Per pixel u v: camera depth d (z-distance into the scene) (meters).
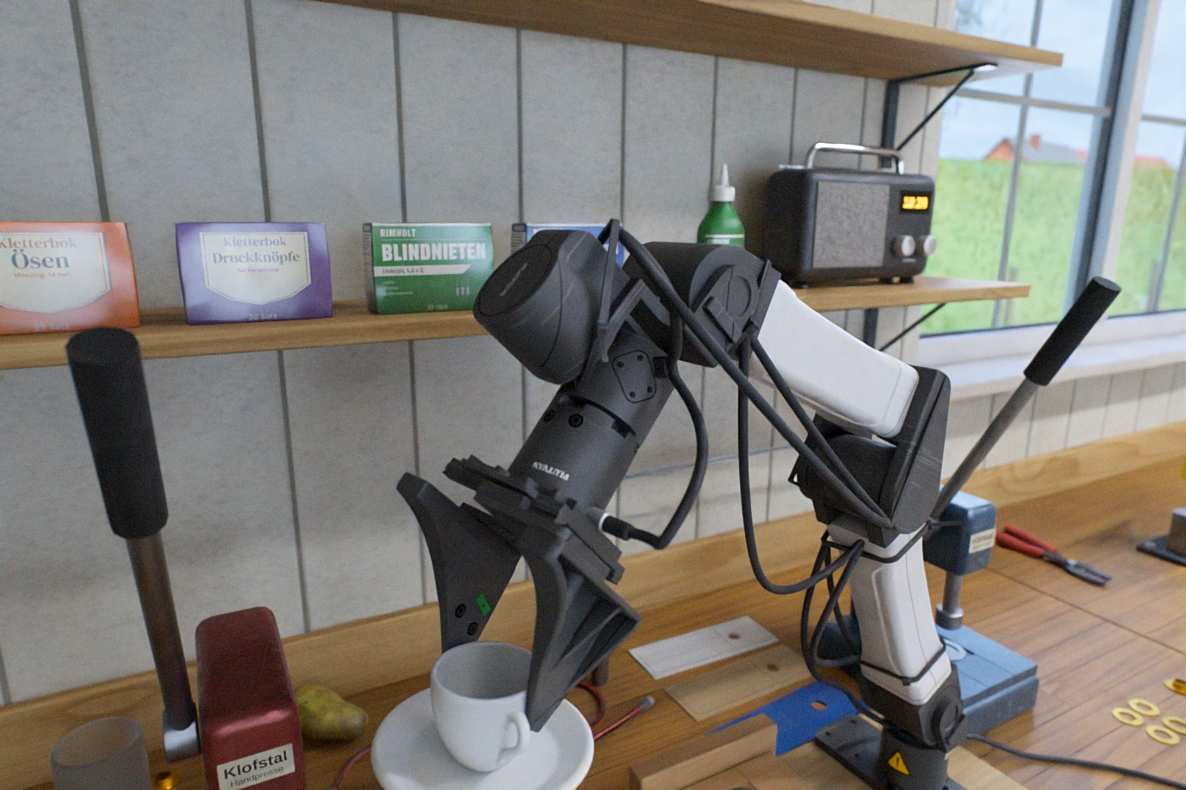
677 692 0.914
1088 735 0.846
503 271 0.394
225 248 0.613
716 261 0.411
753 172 1.060
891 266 1.036
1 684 0.744
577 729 0.422
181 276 0.602
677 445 1.098
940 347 1.416
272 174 0.764
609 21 0.814
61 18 0.658
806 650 0.659
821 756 0.791
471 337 0.907
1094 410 1.654
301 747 0.508
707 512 1.155
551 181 0.915
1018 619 1.092
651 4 0.748
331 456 0.855
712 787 0.684
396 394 0.877
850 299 0.927
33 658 0.752
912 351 1.310
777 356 0.463
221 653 0.546
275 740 0.490
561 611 0.350
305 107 0.766
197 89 0.717
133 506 0.351
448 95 0.833
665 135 0.978
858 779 0.758
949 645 0.919
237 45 0.726
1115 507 1.526
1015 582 1.205
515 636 1.004
